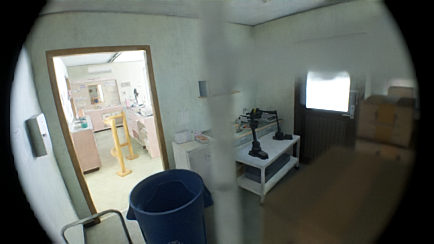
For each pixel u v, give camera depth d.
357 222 0.190
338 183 0.268
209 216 2.104
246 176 2.449
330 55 0.091
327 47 0.092
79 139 3.139
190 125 2.673
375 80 0.077
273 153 2.286
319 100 2.617
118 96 6.842
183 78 2.492
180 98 2.509
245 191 2.509
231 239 0.216
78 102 6.014
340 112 2.394
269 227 0.254
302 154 3.020
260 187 2.229
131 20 1.969
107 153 4.264
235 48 0.145
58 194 1.412
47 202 1.063
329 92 2.474
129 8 1.838
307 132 2.880
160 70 2.278
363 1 1.786
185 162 2.259
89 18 1.704
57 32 1.545
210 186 2.446
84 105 6.150
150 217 1.197
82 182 1.880
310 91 2.698
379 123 0.517
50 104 1.614
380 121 0.513
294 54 0.108
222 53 0.155
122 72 6.814
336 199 0.234
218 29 0.152
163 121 2.405
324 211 0.217
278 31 2.809
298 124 2.905
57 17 1.512
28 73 1.285
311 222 0.203
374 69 0.076
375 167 0.291
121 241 1.778
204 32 0.168
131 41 2.011
